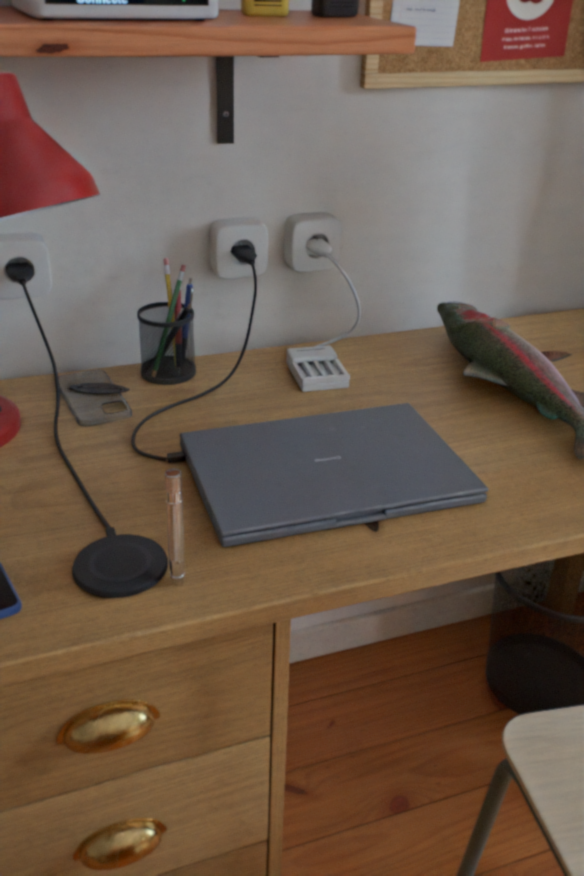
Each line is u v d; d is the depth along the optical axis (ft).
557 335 4.739
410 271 4.716
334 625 5.804
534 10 4.199
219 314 4.437
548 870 4.608
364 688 5.661
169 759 3.036
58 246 3.985
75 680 2.708
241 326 4.515
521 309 5.114
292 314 4.587
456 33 4.120
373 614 5.907
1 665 2.500
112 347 4.319
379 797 4.952
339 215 4.405
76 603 2.730
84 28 2.918
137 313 3.995
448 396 4.061
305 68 3.988
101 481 3.339
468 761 5.189
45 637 2.596
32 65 3.593
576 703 5.392
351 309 4.701
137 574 2.815
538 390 3.867
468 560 2.989
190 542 3.021
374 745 5.267
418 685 5.700
